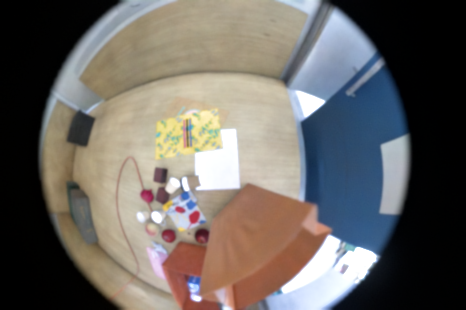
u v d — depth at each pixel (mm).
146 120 559
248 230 179
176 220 448
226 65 564
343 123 269
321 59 249
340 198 262
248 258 107
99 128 578
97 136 561
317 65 303
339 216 233
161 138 531
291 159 505
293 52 352
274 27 226
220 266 124
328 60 227
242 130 535
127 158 505
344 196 240
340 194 268
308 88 512
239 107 561
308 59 296
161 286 302
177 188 483
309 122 542
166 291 285
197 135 529
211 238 270
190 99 575
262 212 196
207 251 209
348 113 227
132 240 402
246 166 501
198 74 624
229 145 520
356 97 154
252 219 204
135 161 509
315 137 490
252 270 80
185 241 427
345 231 163
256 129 536
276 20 177
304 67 361
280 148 516
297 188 475
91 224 335
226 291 89
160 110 569
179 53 436
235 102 568
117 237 389
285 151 513
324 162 414
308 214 93
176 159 510
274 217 150
